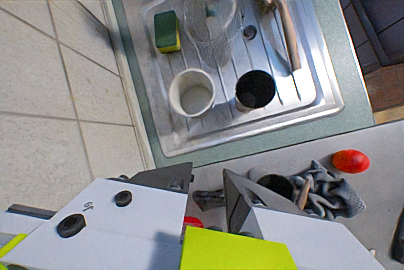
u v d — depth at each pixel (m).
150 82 0.411
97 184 0.056
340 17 0.319
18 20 0.196
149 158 0.396
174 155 0.402
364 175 0.319
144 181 0.067
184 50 0.396
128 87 0.395
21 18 0.198
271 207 0.065
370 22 0.577
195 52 0.390
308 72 0.338
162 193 0.058
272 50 0.352
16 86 0.173
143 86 0.419
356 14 0.628
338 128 0.326
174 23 0.364
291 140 0.346
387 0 0.524
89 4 0.348
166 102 0.407
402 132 0.304
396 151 0.307
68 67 0.248
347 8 0.650
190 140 0.393
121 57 0.398
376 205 0.317
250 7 0.359
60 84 0.226
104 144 0.278
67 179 0.200
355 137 0.321
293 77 0.343
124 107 0.373
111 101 0.331
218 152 0.382
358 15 0.596
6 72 0.168
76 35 0.283
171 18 0.365
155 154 0.418
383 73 1.010
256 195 0.077
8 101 0.163
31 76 0.191
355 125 0.320
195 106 0.388
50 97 0.207
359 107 0.318
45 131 0.190
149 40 0.411
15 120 0.164
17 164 0.156
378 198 0.316
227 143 0.376
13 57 0.178
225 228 0.384
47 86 0.207
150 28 0.413
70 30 0.273
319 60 0.328
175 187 0.067
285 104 0.350
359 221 0.324
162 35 0.371
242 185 0.088
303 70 0.340
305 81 0.340
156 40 0.375
